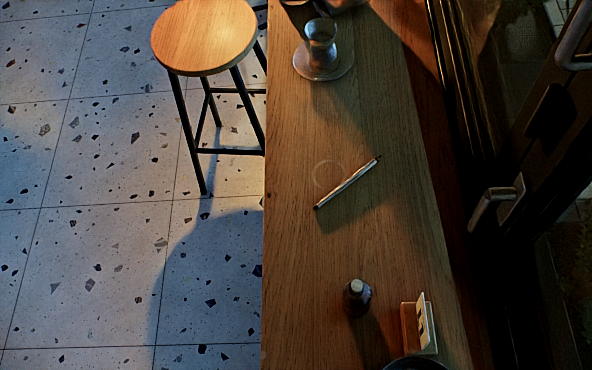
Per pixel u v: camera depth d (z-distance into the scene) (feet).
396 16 3.076
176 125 7.285
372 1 3.162
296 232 2.470
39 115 7.706
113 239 6.516
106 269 6.323
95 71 8.008
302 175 2.621
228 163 6.859
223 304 5.920
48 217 6.800
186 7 4.855
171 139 7.174
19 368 5.854
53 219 6.775
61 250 6.533
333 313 2.259
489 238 2.111
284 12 3.211
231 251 6.231
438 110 2.710
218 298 5.962
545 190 1.573
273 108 2.854
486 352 2.103
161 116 7.399
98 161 7.147
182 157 7.001
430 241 2.364
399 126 2.692
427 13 3.061
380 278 2.309
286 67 2.988
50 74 8.100
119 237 6.519
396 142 2.646
